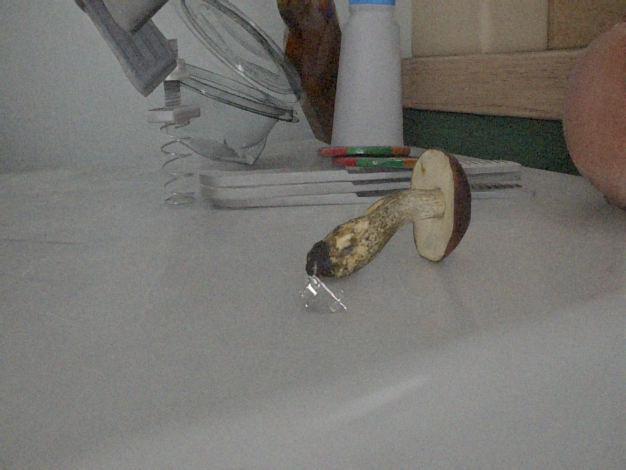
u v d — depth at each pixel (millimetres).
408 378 168
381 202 238
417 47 827
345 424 157
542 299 207
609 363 195
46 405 158
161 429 146
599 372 193
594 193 350
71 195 427
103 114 686
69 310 220
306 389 161
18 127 652
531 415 182
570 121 290
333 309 207
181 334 196
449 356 177
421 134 705
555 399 186
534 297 209
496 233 284
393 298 215
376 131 497
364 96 495
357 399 161
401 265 248
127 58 224
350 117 501
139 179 474
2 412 156
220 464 144
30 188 461
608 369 195
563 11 771
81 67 670
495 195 350
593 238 269
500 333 187
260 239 296
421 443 166
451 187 235
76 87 671
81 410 155
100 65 678
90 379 170
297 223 321
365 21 492
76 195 426
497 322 192
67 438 143
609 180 280
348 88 501
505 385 178
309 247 279
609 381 195
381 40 491
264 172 362
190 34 715
